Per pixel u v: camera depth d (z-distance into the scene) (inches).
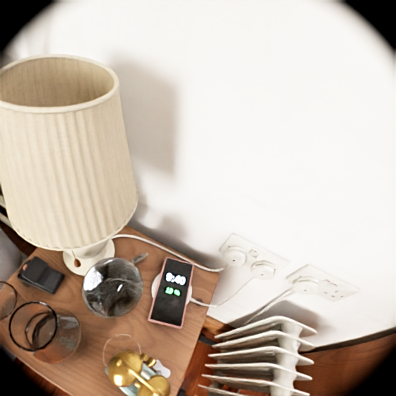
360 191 11.85
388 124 9.05
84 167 8.31
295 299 22.42
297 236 16.12
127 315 17.14
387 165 10.28
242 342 26.73
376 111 8.93
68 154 7.55
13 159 7.16
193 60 10.52
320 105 9.79
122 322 16.70
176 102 12.44
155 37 10.32
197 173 15.53
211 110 12.02
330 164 11.54
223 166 14.29
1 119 6.25
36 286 15.81
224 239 19.70
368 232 13.45
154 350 16.09
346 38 7.58
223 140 13.01
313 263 17.51
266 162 12.96
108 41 11.21
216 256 22.16
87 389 13.09
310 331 21.29
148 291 18.84
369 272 15.82
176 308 17.92
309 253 16.88
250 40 9.05
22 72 8.25
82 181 8.62
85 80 10.08
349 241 14.57
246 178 14.27
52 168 7.59
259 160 13.04
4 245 20.40
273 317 21.84
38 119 6.36
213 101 11.63
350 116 9.57
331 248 15.65
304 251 16.94
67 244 10.56
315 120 10.34
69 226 9.80
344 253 15.49
